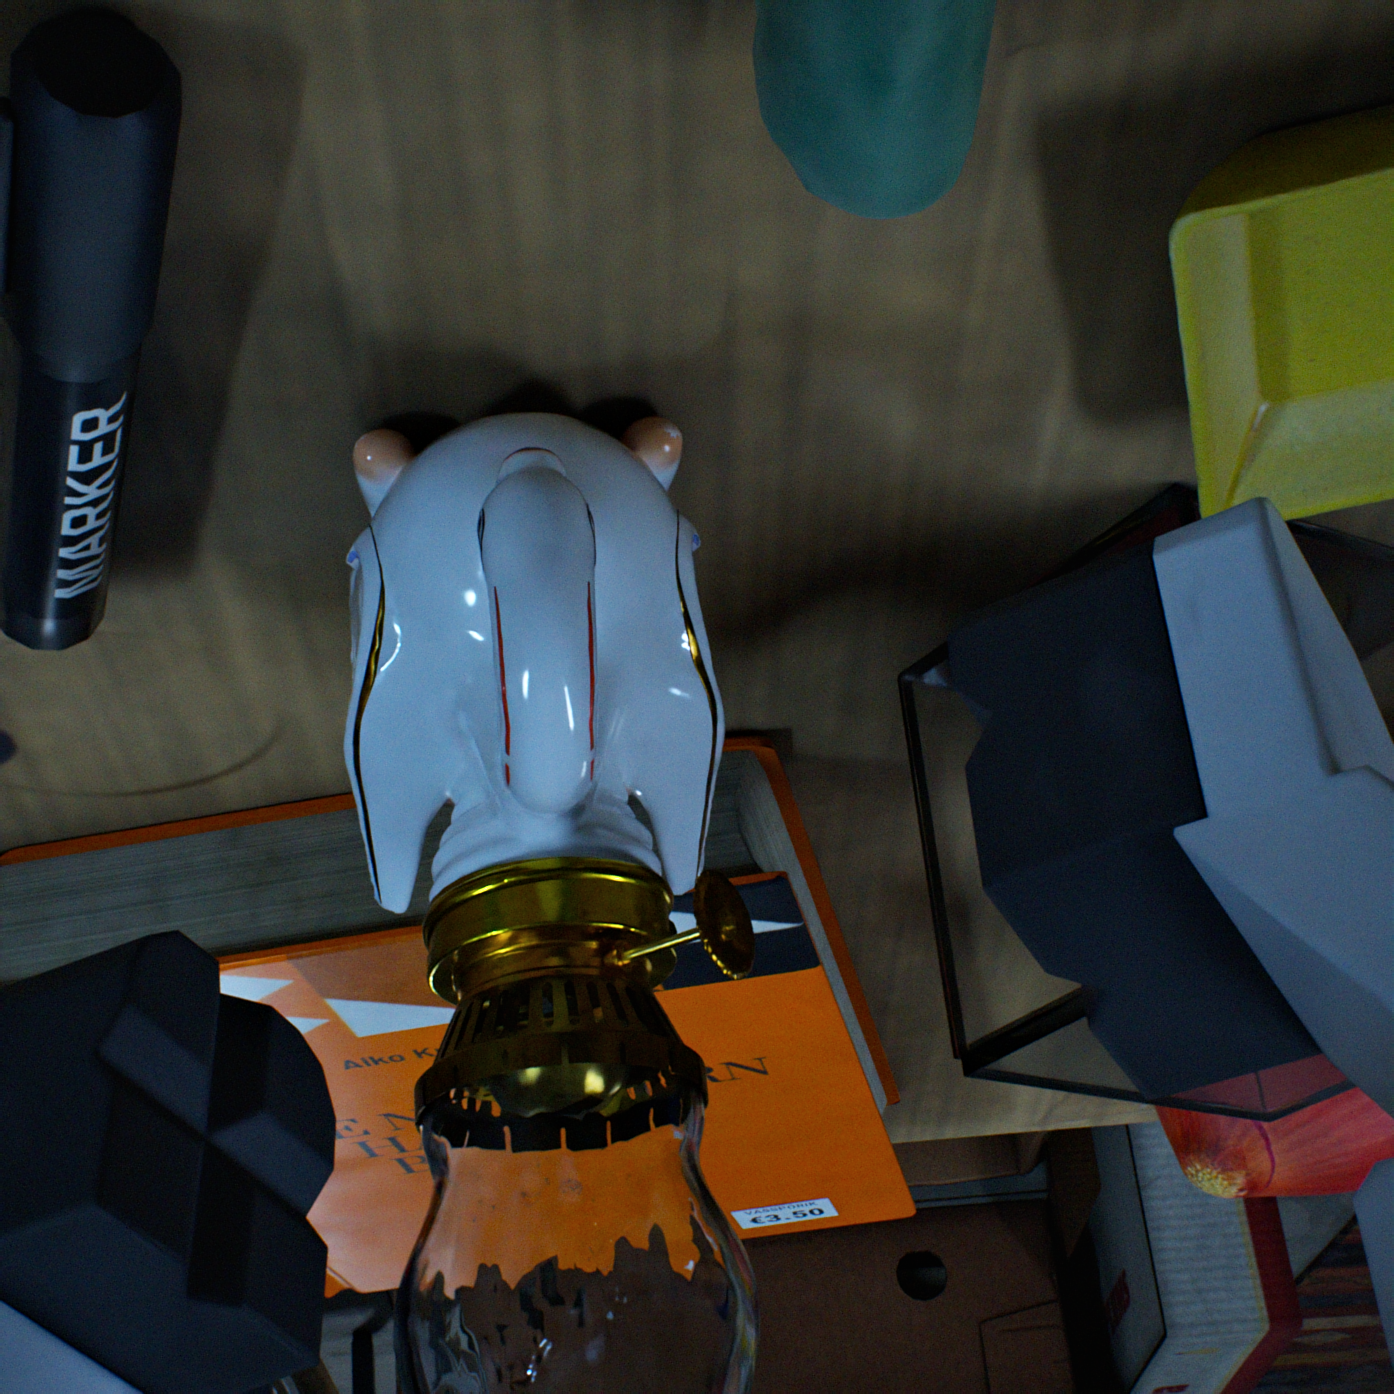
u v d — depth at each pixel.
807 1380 2.011
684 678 0.393
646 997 0.377
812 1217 0.703
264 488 0.421
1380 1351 4.530
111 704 0.481
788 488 0.435
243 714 0.489
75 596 0.412
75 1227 0.121
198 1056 0.131
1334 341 0.403
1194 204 0.348
